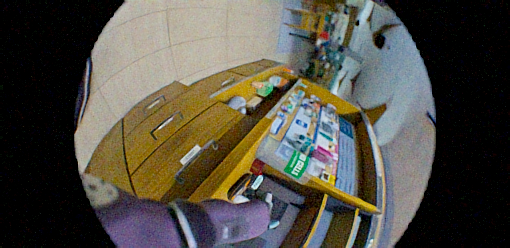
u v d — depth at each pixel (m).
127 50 0.207
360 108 2.403
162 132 0.306
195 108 0.406
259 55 1.508
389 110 1.025
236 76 0.899
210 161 0.266
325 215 0.532
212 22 0.610
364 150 0.886
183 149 0.277
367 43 1.953
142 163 0.216
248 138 0.305
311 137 1.051
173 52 0.527
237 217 0.090
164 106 0.406
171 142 0.286
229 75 0.910
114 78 0.211
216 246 0.376
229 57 1.054
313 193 0.562
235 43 0.991
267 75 1.110
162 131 0.309
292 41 2.294
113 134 0.237
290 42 2.222
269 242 0.429
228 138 0.322
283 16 1.309
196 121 0.357
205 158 0.269
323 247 0.330
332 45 3.119
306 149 0.863
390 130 0.927
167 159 0.245
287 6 1.171
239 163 0.253
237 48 1.064
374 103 1.649
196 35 0.590
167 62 0.534
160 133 0.302
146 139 0.273
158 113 0.371
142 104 0.414
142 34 0.235
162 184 0.194
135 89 0.401
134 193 0.146
